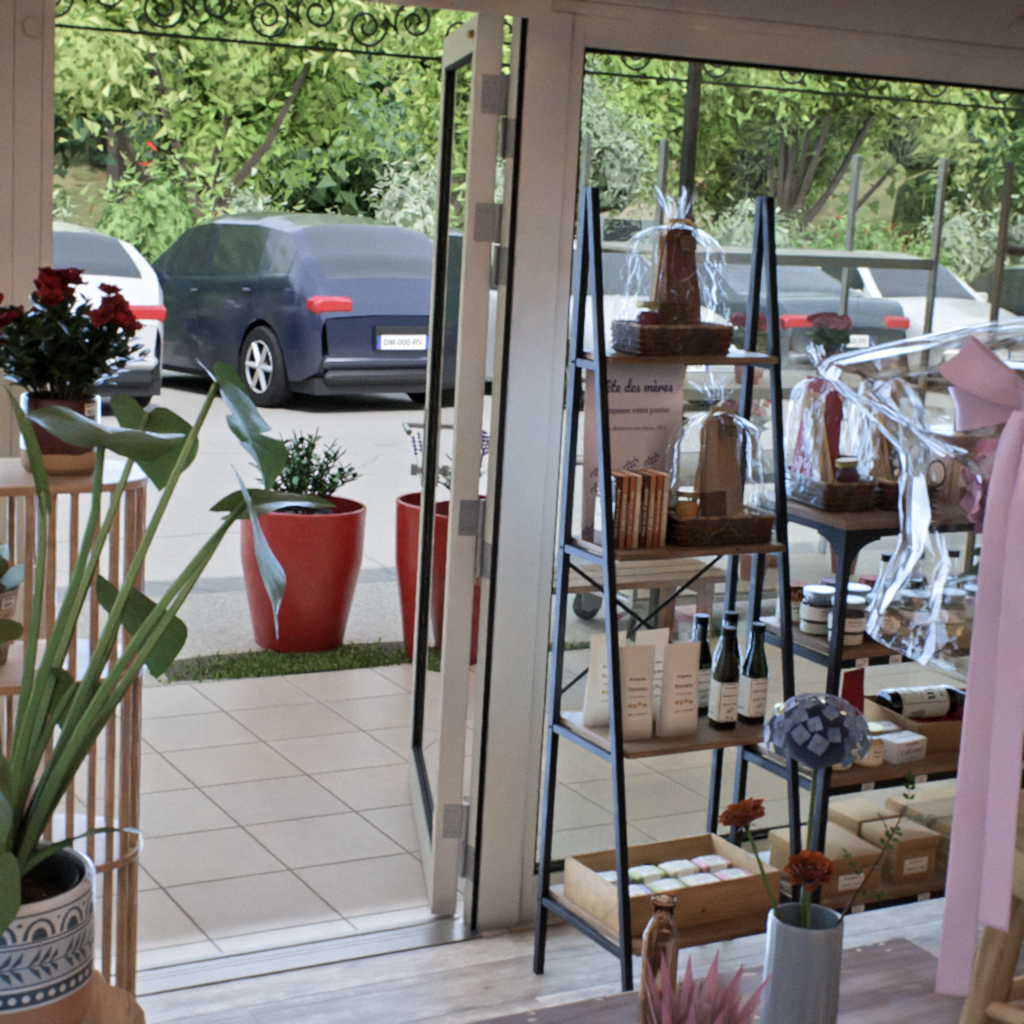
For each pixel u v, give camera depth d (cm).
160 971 411.5
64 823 343.2
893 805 460.5
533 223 415.5
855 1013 235.6
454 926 444.9
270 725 594.1
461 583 435.1
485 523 431.8
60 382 315.2
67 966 126.9
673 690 399.7
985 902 149.4
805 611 422.5
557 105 413.0
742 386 421.3
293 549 666.5
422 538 527.1
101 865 324.7
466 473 430.5
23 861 129.3
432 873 449.5
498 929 445.9
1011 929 188.3
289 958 422.0
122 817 328.4
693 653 401.7
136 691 328.1
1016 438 143.5
